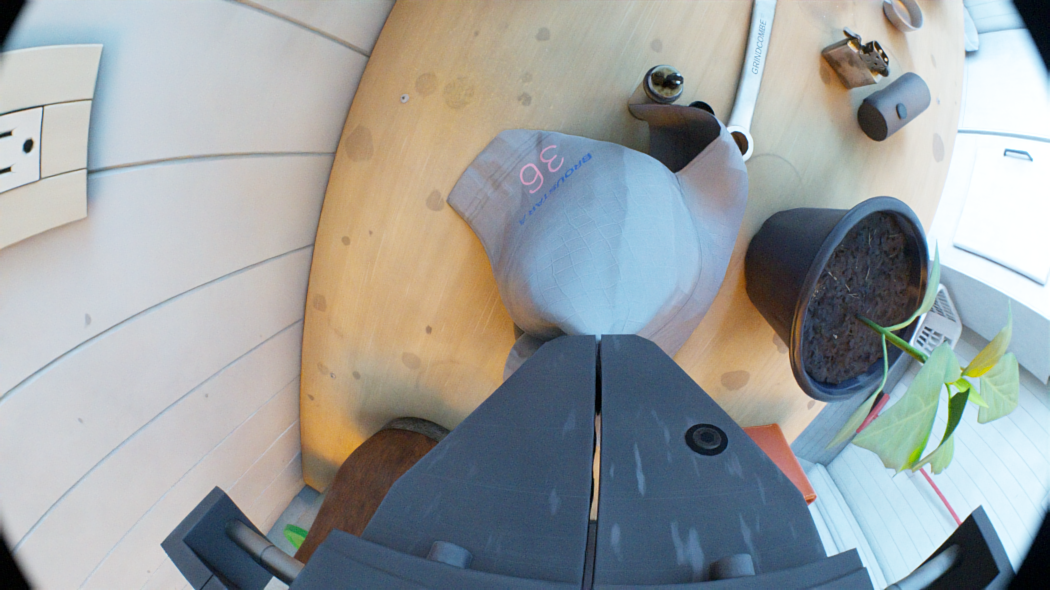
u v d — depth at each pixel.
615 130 0.183
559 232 0.135
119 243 0.077
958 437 0.477
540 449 0.055
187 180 0.107
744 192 0.155
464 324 0.247
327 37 0.145
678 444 0.050
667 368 0.072
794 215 0.154
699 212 0.156
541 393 0.071
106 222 0.067
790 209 0.168
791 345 0.122
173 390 0.136
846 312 0.120
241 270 0.178
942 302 0.723
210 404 0.177
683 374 0.069
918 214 0.142
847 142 0.147
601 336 0.091
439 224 0.223
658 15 0.150
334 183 0.225
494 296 0.235
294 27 0.118
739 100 0.154
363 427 0.315
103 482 0.067
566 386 0.072
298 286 0.254
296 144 0.176
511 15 0.166
